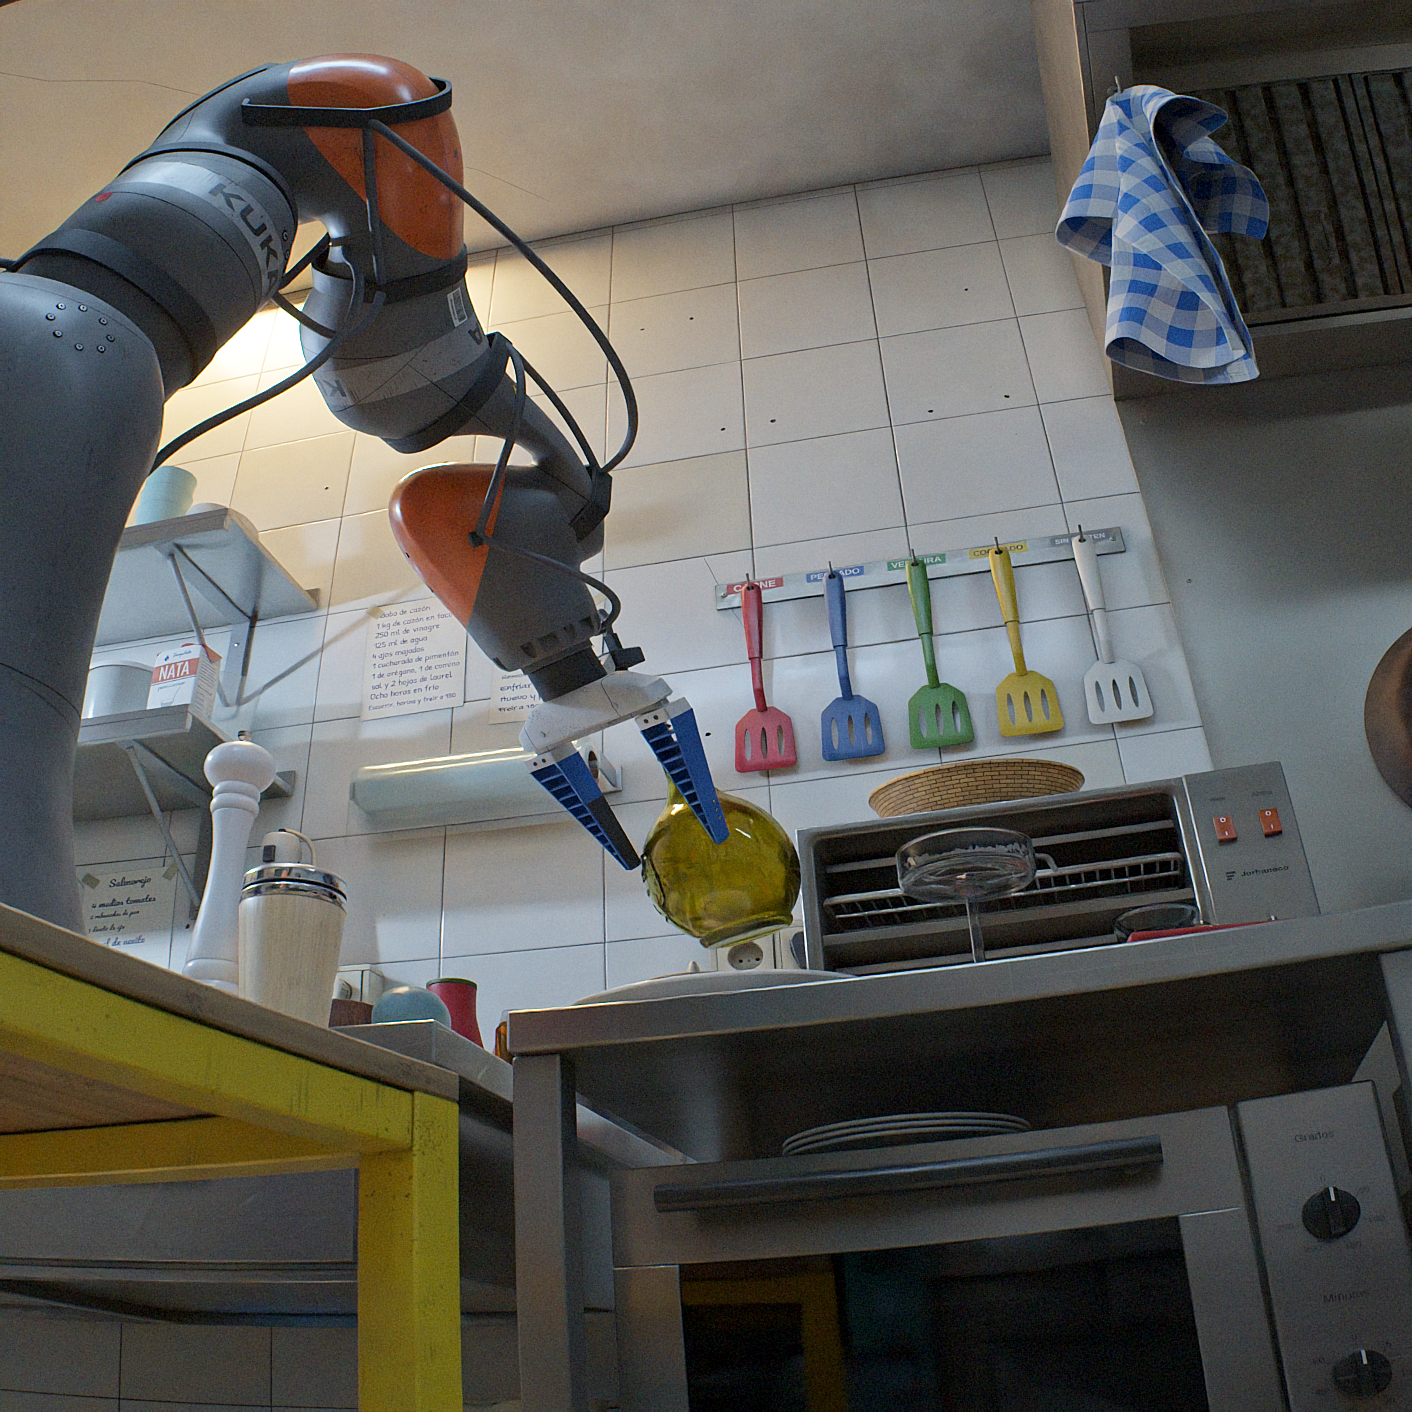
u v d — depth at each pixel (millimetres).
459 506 1196
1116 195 1509
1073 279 2295
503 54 2212
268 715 2053
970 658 1919
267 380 2484
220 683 2051
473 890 1837
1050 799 1460
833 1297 962
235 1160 640
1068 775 1549
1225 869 1381
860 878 1575
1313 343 2043
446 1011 1153
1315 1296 905
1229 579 1920
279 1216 981
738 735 1893
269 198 903
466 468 1218
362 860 1888
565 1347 900
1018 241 2366
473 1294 1271
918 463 2124
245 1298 1319
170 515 2004
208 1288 1239
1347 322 2016
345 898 1221
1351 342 2045
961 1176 941
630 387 1078
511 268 2541
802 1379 929
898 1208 990
